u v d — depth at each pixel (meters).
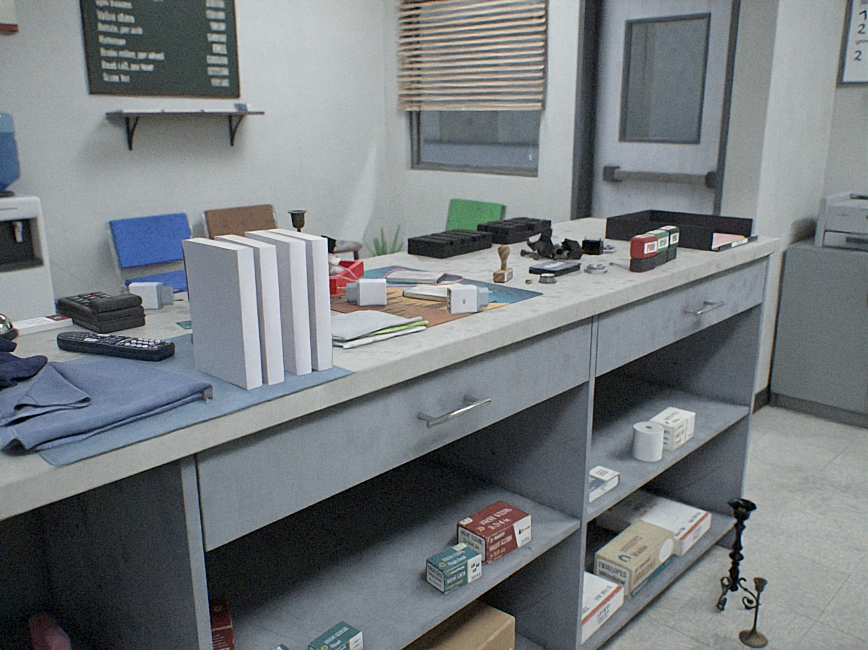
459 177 5.365
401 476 1.941
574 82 4.601
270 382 1.058
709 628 2.146
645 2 4.361
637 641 2.095
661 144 4.465
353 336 1.222
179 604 1.042
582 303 1.525
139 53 4.327
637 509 2.442
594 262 1.895
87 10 4.088
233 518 1.029
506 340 1.365
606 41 4.571
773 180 3.302
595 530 2.416
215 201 4.853
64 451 0.856
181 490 0.967
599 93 4.670
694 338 2.461
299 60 5.111
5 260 3.792
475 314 1.422
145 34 4.332
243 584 1.502
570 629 1.820
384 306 1.475
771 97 3.127
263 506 1.062
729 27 4.076
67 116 4.126
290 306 1.071
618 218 2.272
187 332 1.315
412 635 1.365
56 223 4.185
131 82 4.324
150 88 4.409
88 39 4.118
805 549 2.527
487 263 1.888
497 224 2.180
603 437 2.165
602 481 1.846
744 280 2.155
